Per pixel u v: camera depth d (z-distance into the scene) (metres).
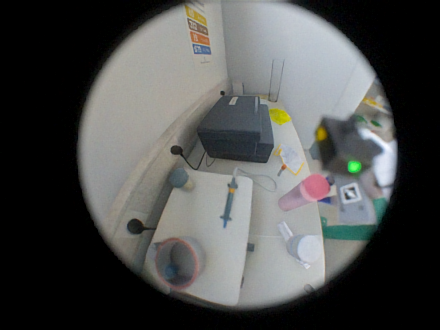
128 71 0.142
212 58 0.546
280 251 0.215
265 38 0.607
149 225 0.237
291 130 0.585
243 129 0.309
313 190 0.153
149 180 0.218
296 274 0.161
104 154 0.129
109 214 0.120
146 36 0.140
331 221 0.825
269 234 0.254
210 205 0.218
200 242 0.162
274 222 0.277
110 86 0.115
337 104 0.880
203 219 0.196
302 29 0.469
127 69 0.137
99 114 0.109
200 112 0.463
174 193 0.238
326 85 0.784
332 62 0.592
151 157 0.229
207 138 0.365
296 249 0.156
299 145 0.496
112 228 0.104
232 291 0.098
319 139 0.096
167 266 0.083
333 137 0.070
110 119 0.134
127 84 0.152
